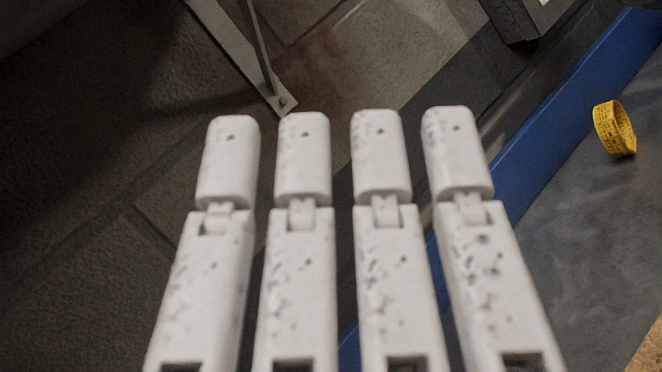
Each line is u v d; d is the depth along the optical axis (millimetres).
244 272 109
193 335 91
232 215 117
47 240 396
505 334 88
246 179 123
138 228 425
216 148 129
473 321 92
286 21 474
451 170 121
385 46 522
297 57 480
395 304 94
